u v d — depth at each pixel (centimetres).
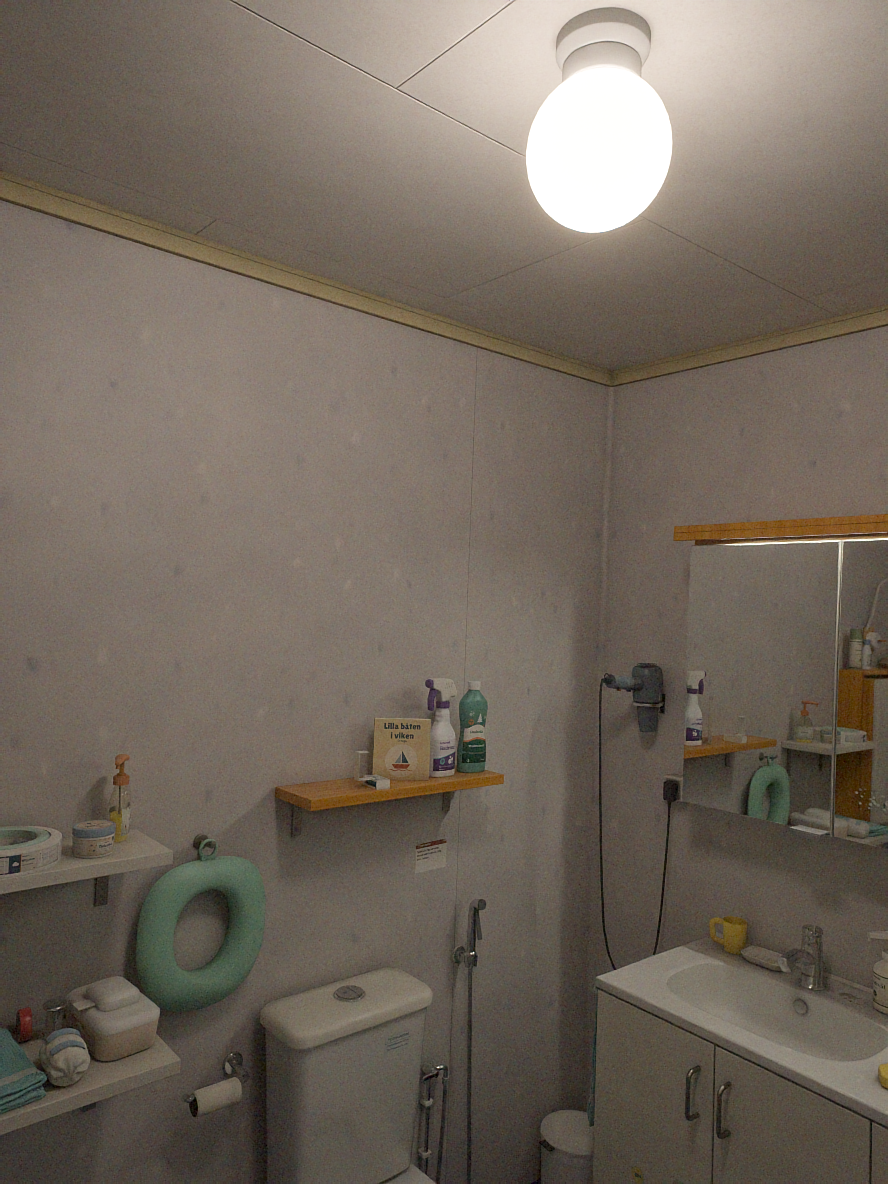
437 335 227.8
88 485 171.6
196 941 187.9
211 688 188.9
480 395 238.0
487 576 241.0
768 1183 173.8
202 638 187.3
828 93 126.9
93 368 171.9
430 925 230.0
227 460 190.3
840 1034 198.3
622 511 268.2
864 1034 193.9
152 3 113.4
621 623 266.9
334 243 183.8
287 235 180.9
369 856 216.8
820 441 220.8
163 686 182.0
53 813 168.6
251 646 194.8
